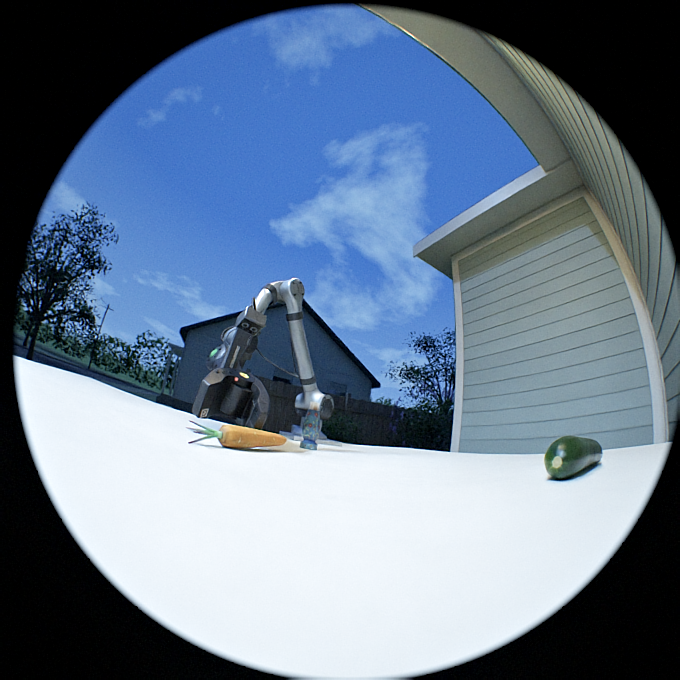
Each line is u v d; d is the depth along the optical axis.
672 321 0.385
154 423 0.262
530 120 0.913
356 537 0.093
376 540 0.091
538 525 0.084
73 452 0.064
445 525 0.109
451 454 0.707
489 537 0.084
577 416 1.091
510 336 1.760
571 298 1.301
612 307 0.987
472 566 0.060
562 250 1.394
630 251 0.727
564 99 0.416
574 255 1.289
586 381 1.097
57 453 0.053
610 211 0.803
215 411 0.384
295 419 5.312
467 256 2.382
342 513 0.127
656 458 0.132
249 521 0.089
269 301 0.646
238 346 0.431
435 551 0.077
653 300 0.567
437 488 0.213
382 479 0.255
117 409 0.237
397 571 0.062
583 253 1.217
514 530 0.086
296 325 0.726
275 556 0.064
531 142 1.072
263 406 0.367
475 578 0.051
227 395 0.391
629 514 0.053
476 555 0.068
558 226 1.427
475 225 2.087
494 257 2.054
